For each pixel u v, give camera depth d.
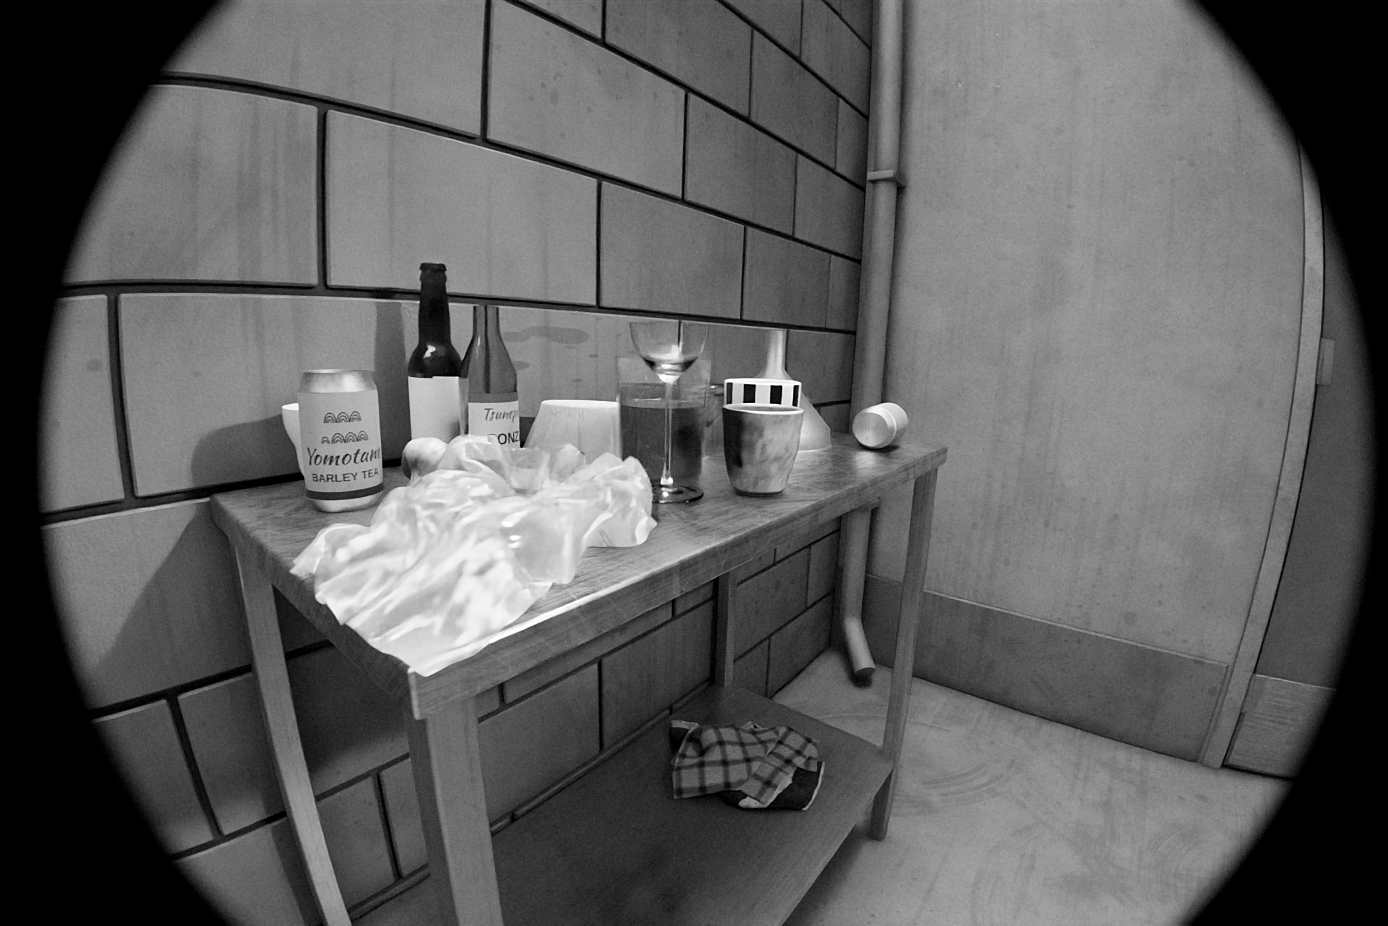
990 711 1.531
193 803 0.524
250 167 0.509
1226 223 1.116
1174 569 1.272
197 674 0.529
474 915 0.317
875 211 1.515
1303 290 1.033
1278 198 1.036
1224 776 1.198
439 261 0.688
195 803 0.526
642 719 1.139
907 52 1.477
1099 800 1.177
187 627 0.520
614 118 0.867
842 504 0.637
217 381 0.520
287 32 0.504
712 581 1.268
